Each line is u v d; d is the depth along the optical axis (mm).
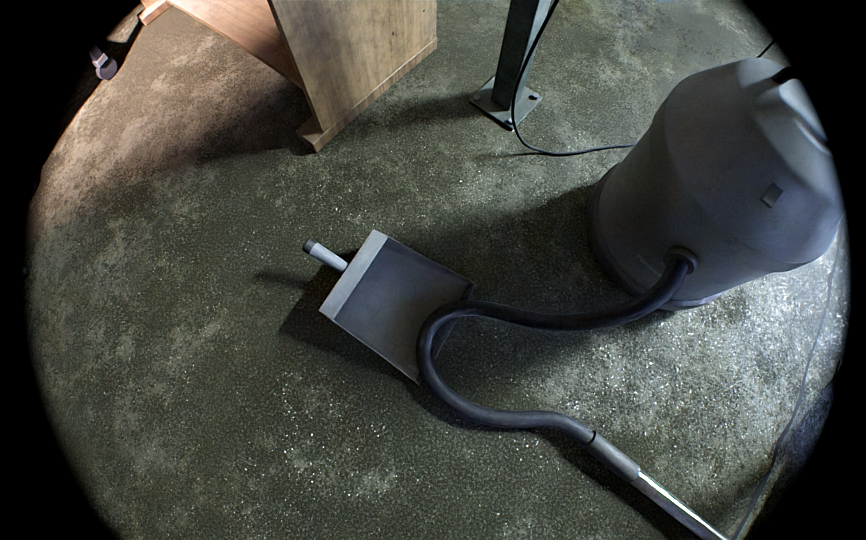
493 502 647
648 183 544
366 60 785
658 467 665
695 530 601
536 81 935
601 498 649
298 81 727
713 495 647
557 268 782
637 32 1011
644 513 640
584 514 641
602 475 662
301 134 833
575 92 927
